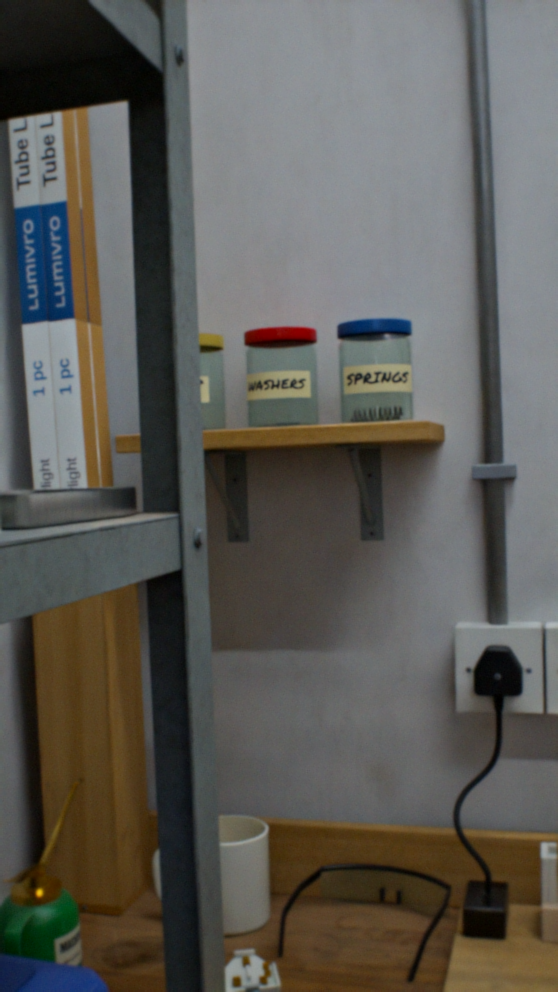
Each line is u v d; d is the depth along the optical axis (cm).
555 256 98.5
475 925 89.4
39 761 109.3
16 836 104.0
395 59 101.9
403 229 102.5
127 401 111.6
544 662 100.5
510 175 99.3
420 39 101.1
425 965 88.6
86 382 102.2
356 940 94.0
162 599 57.3
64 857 102.4
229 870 95.3
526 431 100.0
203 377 98.9
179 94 54.1
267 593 108.1
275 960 90.7
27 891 86.1
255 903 96.5
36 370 101.9
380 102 102.5
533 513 100.1
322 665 106.8
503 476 98.5
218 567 109.5
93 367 104.0
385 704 105.1
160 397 56.8
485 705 98.8
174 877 57.8
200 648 55.0
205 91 107.6
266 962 84.0
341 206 104.1
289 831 104.4
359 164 103.4
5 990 49.0
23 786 105.8
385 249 103.0
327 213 104.5
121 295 111.3
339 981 86.5
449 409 102.0
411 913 99.3
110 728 100.2
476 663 97.6
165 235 56.3
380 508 104.0
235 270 107.5
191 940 57.7
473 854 92.5
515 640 97.7
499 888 93.3
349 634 105.8
